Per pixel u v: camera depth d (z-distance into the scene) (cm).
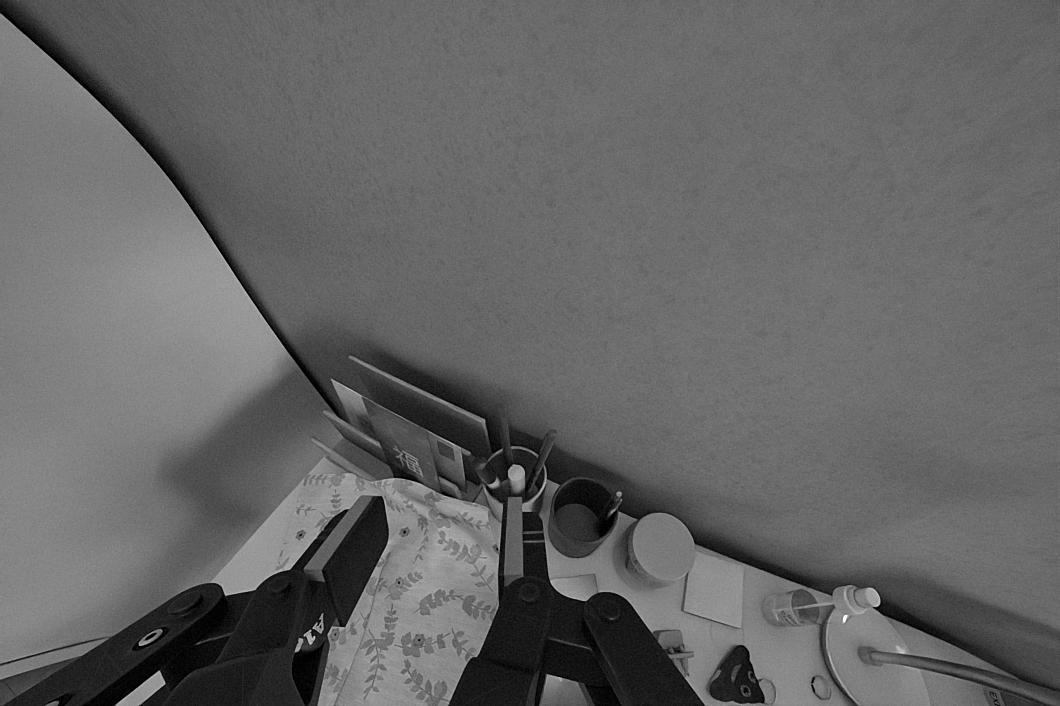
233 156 27.3
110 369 34.8
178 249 37.5
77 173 28.6
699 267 17.5
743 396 22.3
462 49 14.1
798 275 15.3
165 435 42.9
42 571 36.0
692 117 12.7
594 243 19.2
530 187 18.3
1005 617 26.0
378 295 33.5
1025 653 28.8
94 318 32.4
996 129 8.8
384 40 14.9
